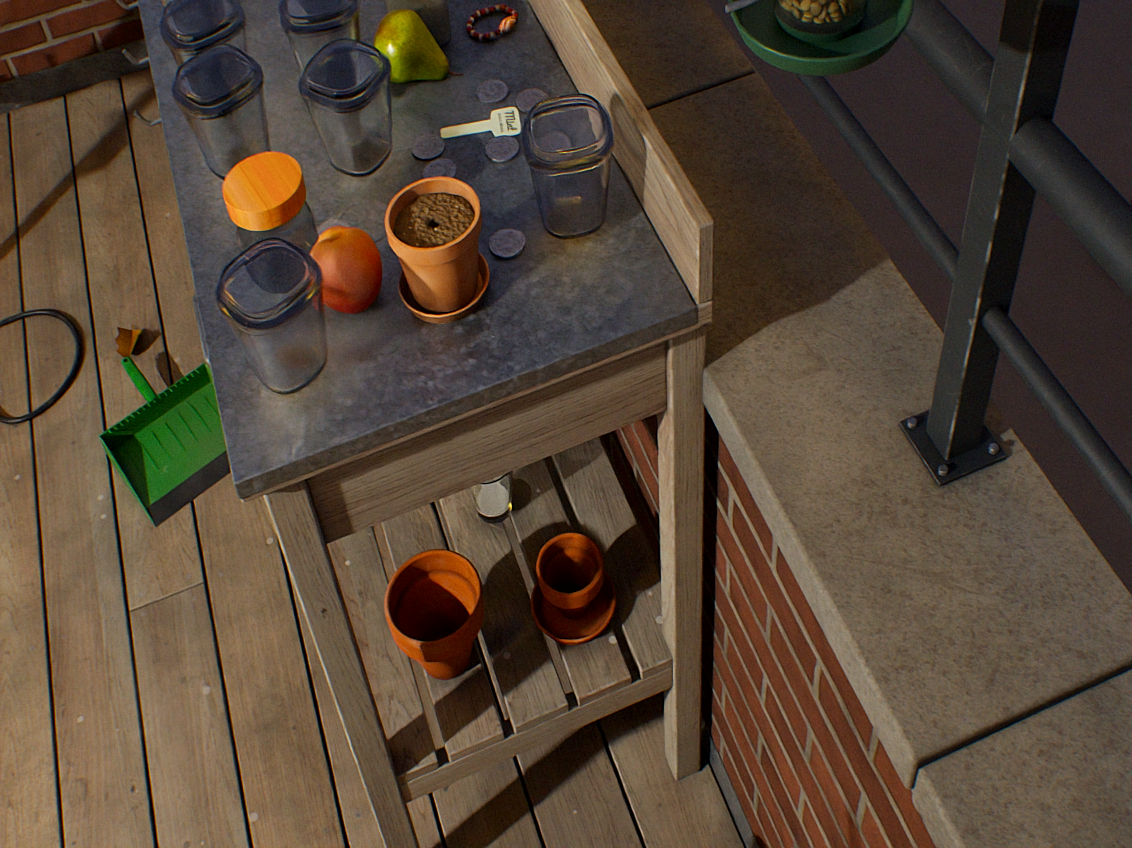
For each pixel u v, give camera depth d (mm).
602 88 1401
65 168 3000
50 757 2059
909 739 1087
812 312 1399
